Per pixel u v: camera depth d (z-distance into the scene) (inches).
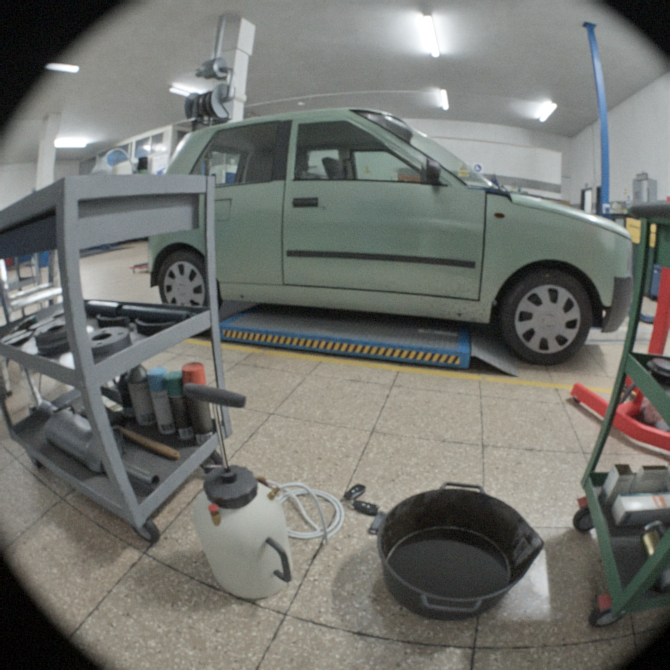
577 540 31.46
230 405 22.53
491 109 340.59
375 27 176.73
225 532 23.48
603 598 19.85
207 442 37.65
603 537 24.51
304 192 78.45
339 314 96.26
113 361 24.11
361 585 28.70
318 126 99.95
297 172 85.55
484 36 171.20
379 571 30.35
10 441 38.76
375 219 76.14
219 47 151.06
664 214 17.01
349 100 355.47
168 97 275.69
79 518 30.10
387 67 251.61
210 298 36.03
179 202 30.53
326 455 48.03
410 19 162.01
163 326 33.06
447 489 34.64
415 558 31.66
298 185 78.55
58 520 28.56
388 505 39.31
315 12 154.44
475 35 172.31
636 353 28.05
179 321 35.67
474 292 76.16
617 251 65.50
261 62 230.64
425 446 50.40
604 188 150.10
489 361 72.80
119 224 23.92
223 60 155.93
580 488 39.58
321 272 82.94
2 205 310.06
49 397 54.14
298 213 79.72
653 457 43.02
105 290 149.92
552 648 19.65
